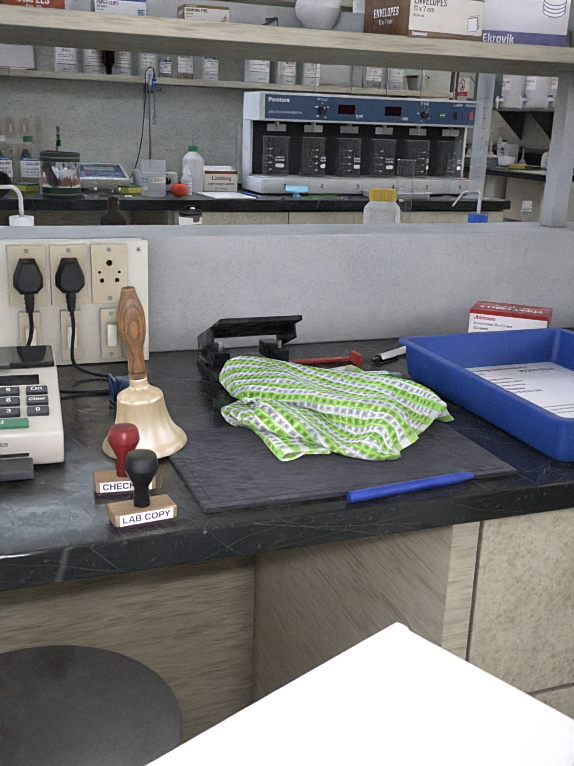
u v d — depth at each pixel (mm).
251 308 1244
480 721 498
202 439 883
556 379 1135
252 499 749
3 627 1302
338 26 1231
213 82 3358
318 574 1164
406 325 1342
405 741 480
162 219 3059
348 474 809
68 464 820
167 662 1419
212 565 1398
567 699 953
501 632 891
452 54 1136
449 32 1132
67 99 3379
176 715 917
